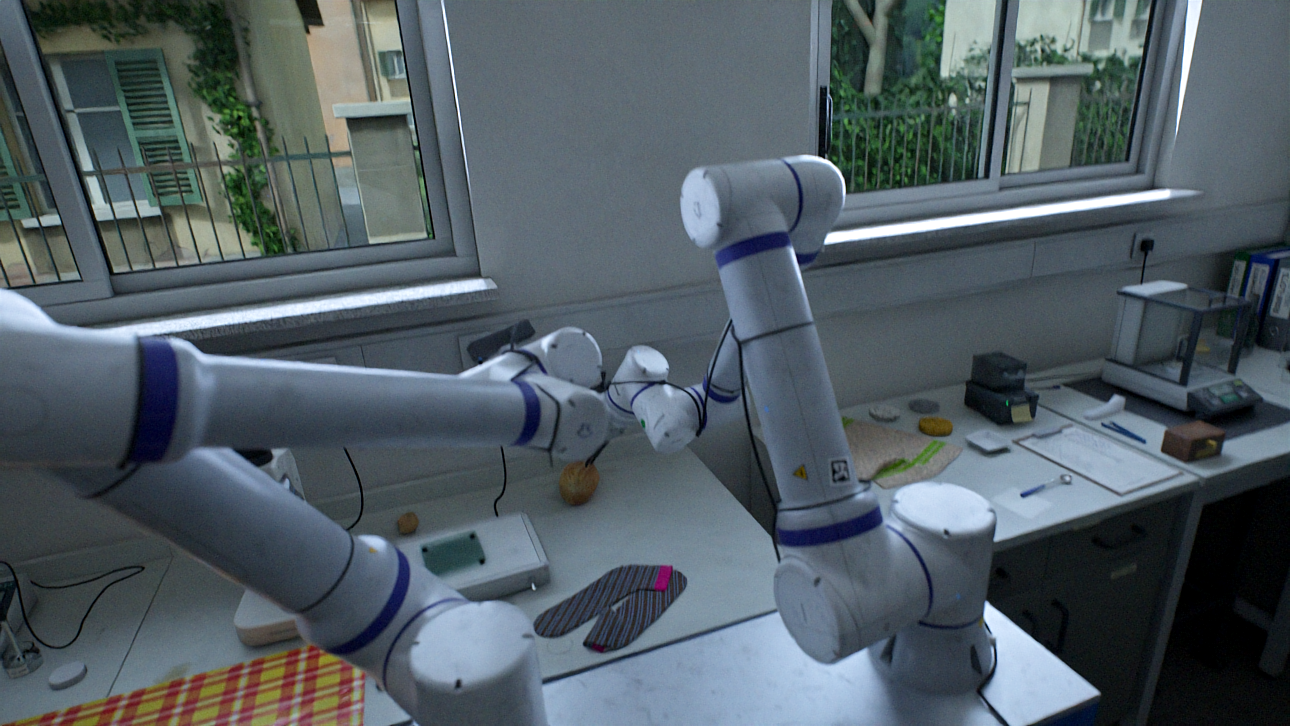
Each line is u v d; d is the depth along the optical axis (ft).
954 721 3.526
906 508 3.658
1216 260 8.562
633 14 5.410
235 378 2.133
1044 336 7.984
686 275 6.255
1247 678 7.401
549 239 5.744
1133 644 6.271
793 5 5.806
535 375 3.269
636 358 5.036
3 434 1.708
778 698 3.724
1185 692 7.284
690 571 4.905
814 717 3.598
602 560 5.079
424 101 5.344
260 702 4.002
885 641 3.844
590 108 5.525
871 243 6.333
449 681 2.724
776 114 6.058
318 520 2.901
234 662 4.318
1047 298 7.813
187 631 4.607
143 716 3.950
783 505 3.484
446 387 2.697
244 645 4.455
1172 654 7.768
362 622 2.972
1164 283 7.130
